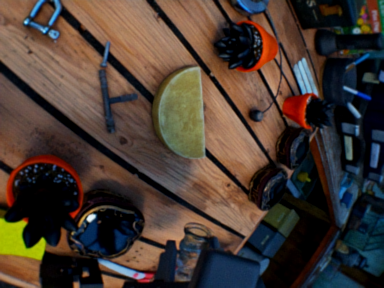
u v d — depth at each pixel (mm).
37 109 197
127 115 259
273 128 437
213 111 333
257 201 414
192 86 269
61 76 204
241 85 354
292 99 414
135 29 235
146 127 278
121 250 244
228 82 337
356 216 1368
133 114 263
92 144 243
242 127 379
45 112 203
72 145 229
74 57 207
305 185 1648
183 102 267
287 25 390
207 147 344
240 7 288
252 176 435
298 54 432
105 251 231
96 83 228
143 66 254
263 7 306
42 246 203
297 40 420
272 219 1942
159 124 258
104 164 257
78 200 193
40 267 207
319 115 372
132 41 238
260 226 1975
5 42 159
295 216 1928
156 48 257
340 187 894
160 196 317
